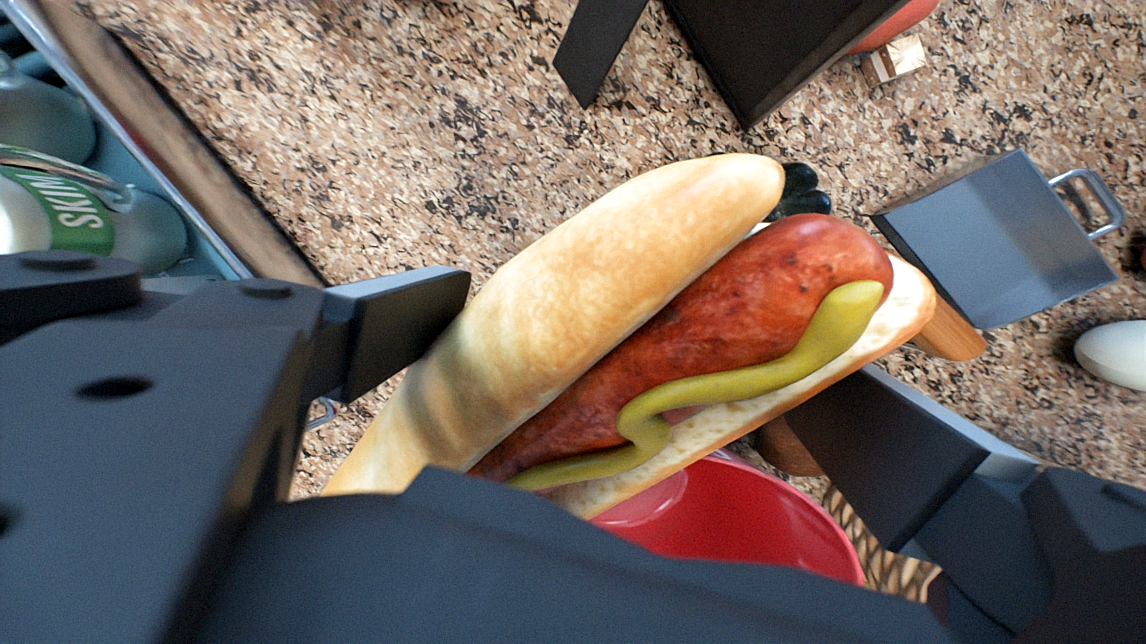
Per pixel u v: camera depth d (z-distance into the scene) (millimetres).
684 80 326
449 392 68
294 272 330
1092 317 359
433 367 71
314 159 341
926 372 371
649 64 324
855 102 327
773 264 52
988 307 355
